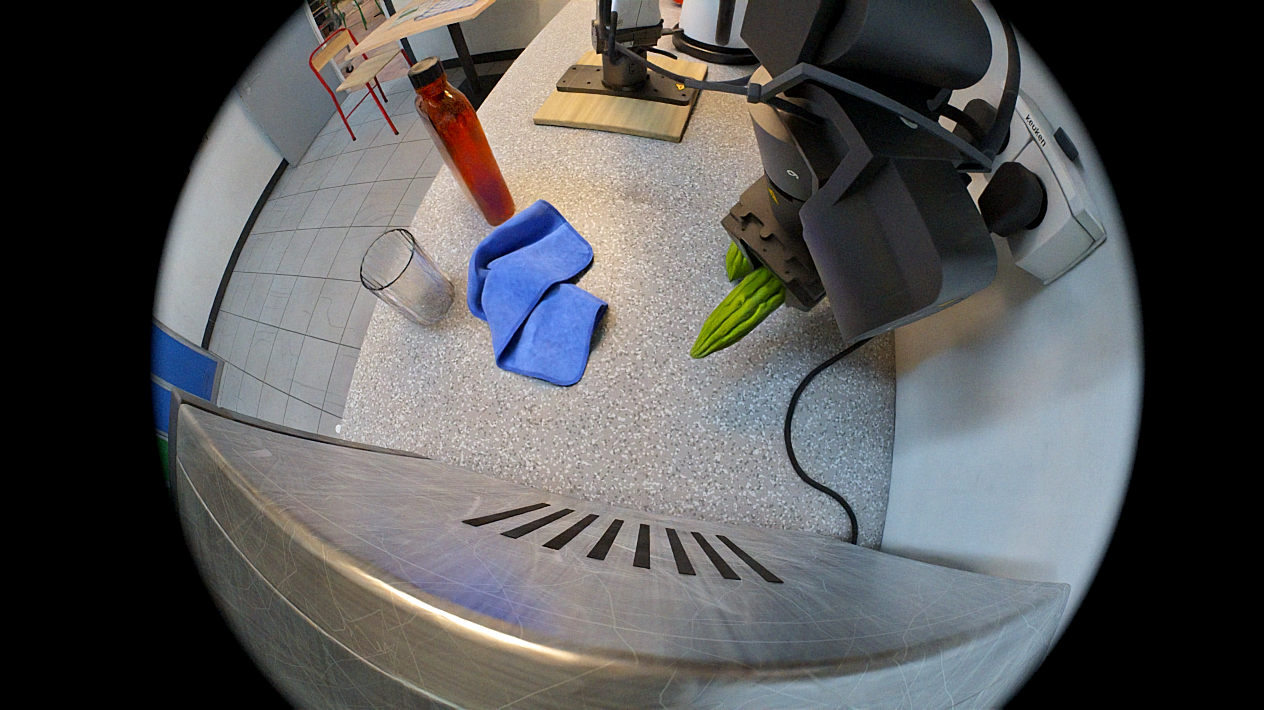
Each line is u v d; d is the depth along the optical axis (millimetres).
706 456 343
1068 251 114
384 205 1538
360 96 1930
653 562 132
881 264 107
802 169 136
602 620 68
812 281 214
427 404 356
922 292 95
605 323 379
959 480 230
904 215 92
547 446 346
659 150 445
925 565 139
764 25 86
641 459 342
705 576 120
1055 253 123
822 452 342
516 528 139
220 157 959
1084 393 111
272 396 1261
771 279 293
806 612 84
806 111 110
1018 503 155
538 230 400
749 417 352
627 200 421
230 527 52
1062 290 136
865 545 314
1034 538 128
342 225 1520
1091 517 79
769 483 335
